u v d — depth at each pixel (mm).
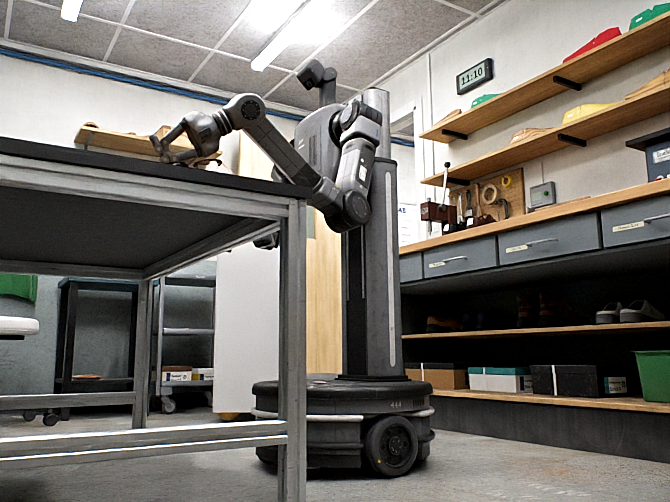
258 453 1832
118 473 1775
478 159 3227
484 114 3348
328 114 1965
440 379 2999
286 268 1211
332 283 4609
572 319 2555
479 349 3365
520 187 3240
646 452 1946
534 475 1717
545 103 3170
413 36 3840
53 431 2791
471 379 2891
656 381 2067
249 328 3212
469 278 2732
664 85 2373
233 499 1446
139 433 1002
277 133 1533
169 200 1094
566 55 3081
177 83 4431
